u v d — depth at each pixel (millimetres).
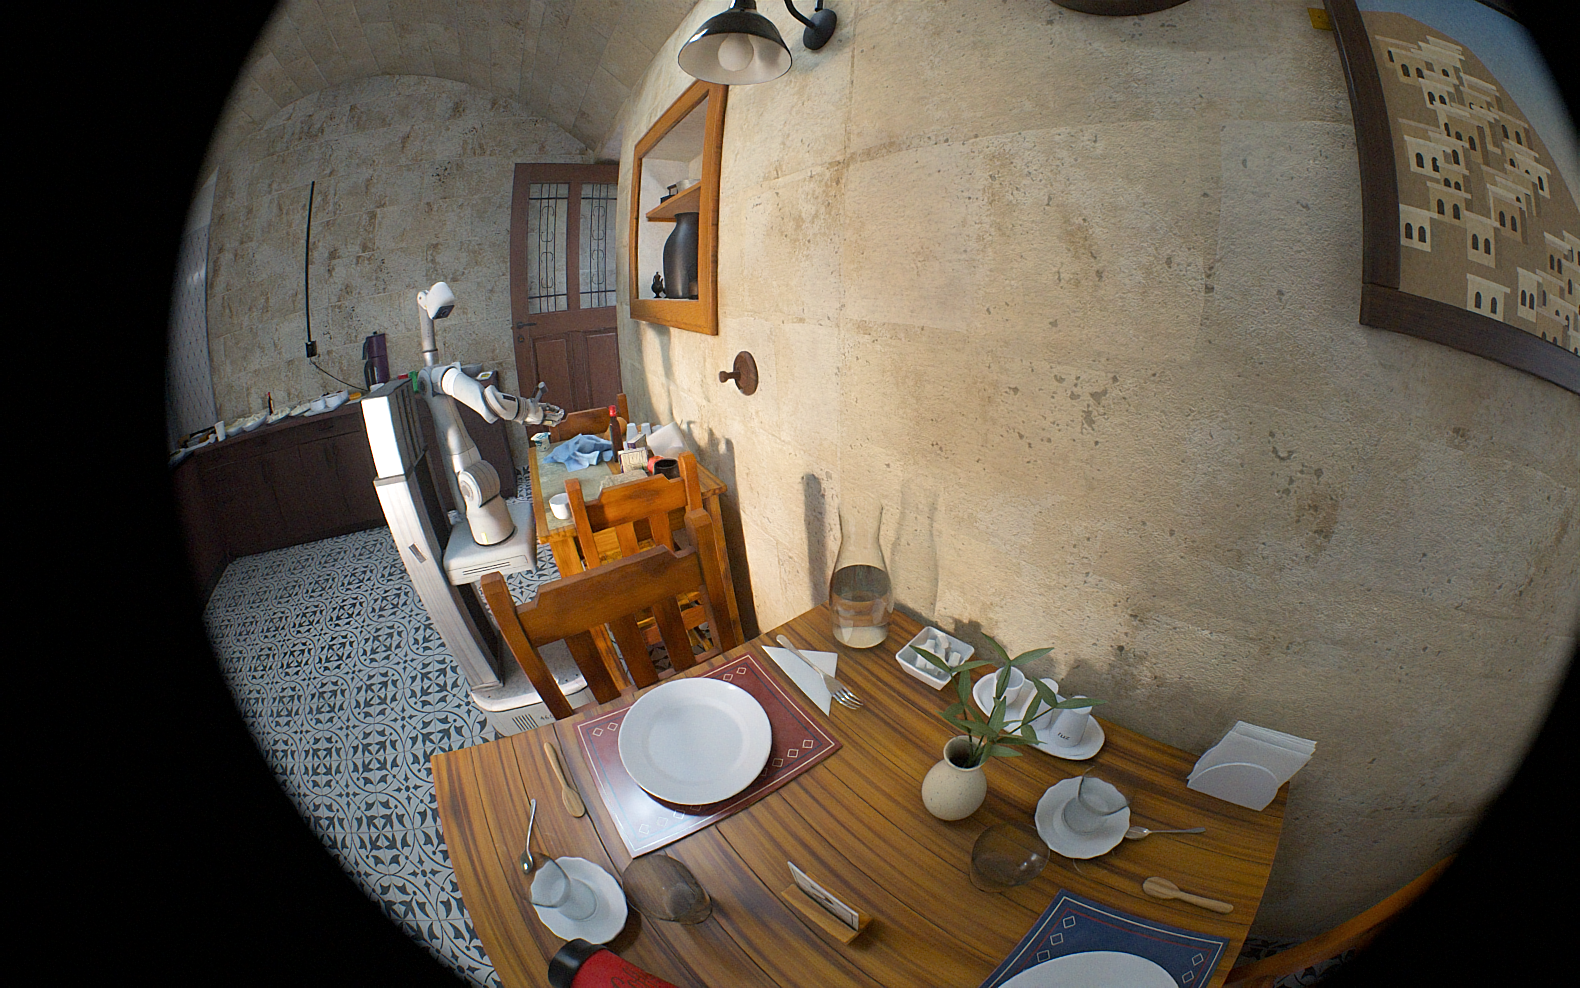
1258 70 243
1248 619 329
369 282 1310
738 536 1172
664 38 1210
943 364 577
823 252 711
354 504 1153
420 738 479
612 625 531
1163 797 295
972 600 602
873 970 136
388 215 1317
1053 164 423
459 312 1910
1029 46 402
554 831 198
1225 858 179
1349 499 254
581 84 1597
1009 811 323
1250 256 303
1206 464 363
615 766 318
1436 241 150
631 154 1563
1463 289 136
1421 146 135
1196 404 364
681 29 1113
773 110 760
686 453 967
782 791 345
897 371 637
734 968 116
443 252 1727
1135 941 122
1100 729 409
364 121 900
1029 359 490
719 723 419
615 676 901
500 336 2177
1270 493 316
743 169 865
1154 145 343
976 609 599
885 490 697
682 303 1147
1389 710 170
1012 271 485
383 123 1042
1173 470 388
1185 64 293
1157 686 406
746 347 944
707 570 649
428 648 839
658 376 1484
